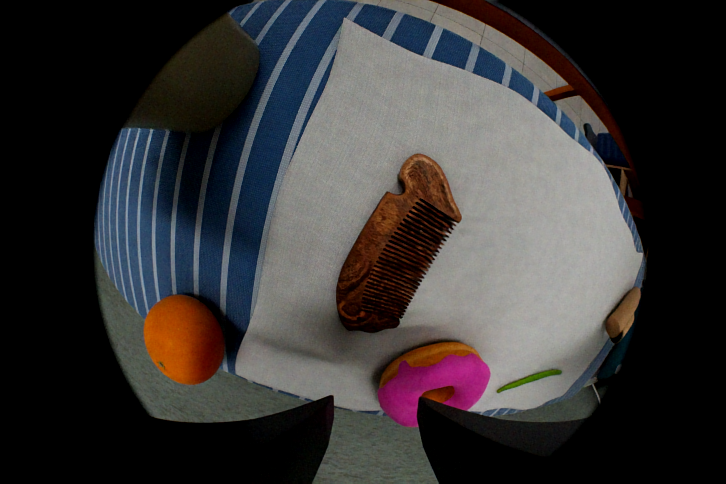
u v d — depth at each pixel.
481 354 0.179
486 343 0.175
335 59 0.102
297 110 0.114
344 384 0.183
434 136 0.122
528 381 0.193
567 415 0.332
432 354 0.147
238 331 0.162
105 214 0.118
